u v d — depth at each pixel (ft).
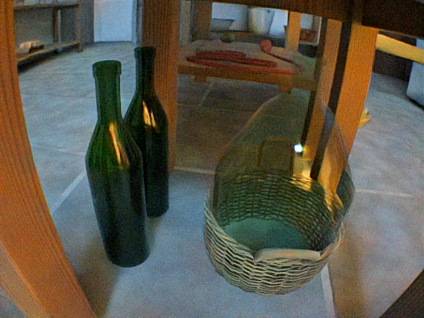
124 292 1.152
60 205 1.645
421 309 0.479
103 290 1.143
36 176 0.570
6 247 0.460
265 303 1.144
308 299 1.151
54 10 6.869
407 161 2.505
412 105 4.992
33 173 0.557
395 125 3.543
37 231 0.578
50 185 1.821
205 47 3.303
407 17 0.795
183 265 1.340
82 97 3.615
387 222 1.641
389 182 2.115
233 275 1.134
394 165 2.405
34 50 5.927
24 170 0.523
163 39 1.556
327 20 1.798
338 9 1.342
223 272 1.208
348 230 1.589
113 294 1.132
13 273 0.502
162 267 1.317
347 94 1.521
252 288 1.120
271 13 7.723
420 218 1.654
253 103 3.694
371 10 1.138
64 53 7.528
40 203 0.591
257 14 7.721
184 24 7.897
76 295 0.770
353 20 1.300
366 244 1.466
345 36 1.418
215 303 1.143
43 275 0.595
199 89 4.116
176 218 1.657
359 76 1.452
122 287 1.177
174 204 1.773
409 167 2.385
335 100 1.597
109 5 9.525
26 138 0.520
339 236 1.074
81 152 2.280
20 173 0.509
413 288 0.555
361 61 1.406
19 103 0.479
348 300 1.116
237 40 9.579
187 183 1.989
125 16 9.691
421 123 3.868
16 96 0.465
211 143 2.564
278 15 8.858
